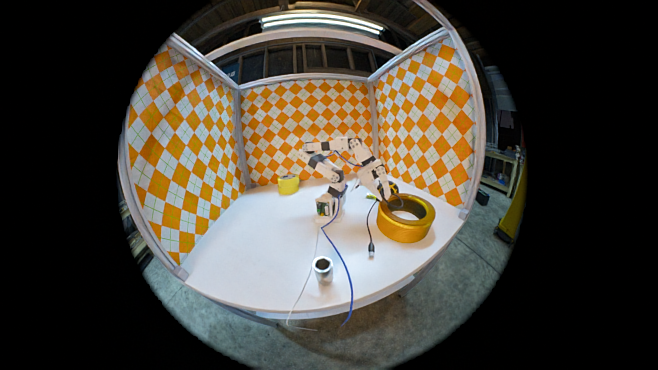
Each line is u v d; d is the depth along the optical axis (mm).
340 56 1164
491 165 939
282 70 1132
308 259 201
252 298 103
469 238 453
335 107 624
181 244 126
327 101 607
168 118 111
